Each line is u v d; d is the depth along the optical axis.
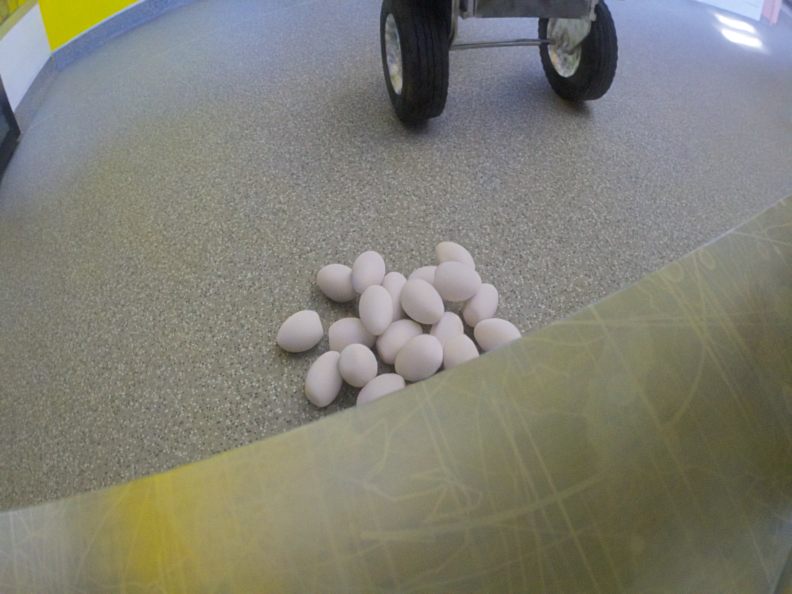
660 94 1.049
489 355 0.103
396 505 0.084
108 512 0.077
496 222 0.730
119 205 0.786
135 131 0.956
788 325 0.104
